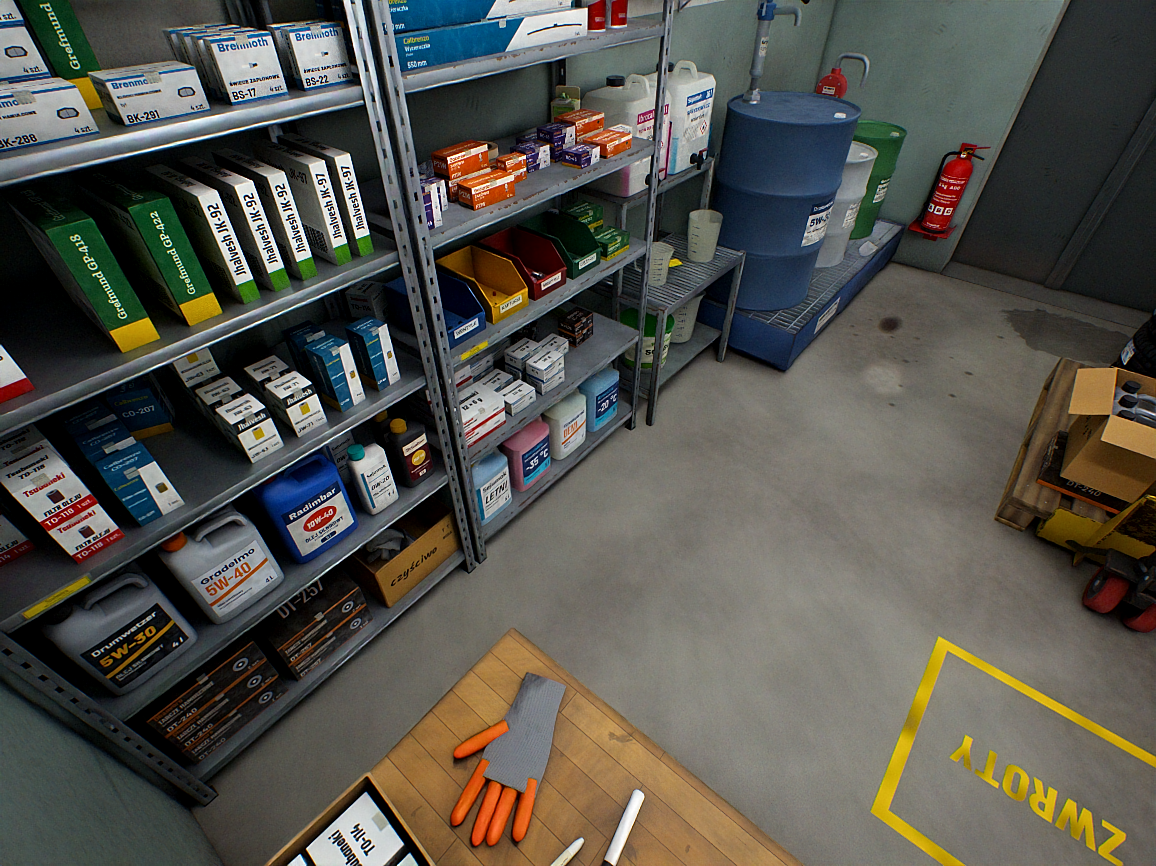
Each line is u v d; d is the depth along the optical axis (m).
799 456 2.559
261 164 1.086
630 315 2.685
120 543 1.106
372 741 1.685
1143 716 1.731
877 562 2.142
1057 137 3.310
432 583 1.960
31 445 1.025
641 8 2.184
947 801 1.568
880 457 2.553
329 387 1.352
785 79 3.361
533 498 2.252
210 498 1.190
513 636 0.984
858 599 2.028
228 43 0.909
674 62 2.483
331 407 1.408
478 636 1.928
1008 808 1.555
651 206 1.994
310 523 1.465
